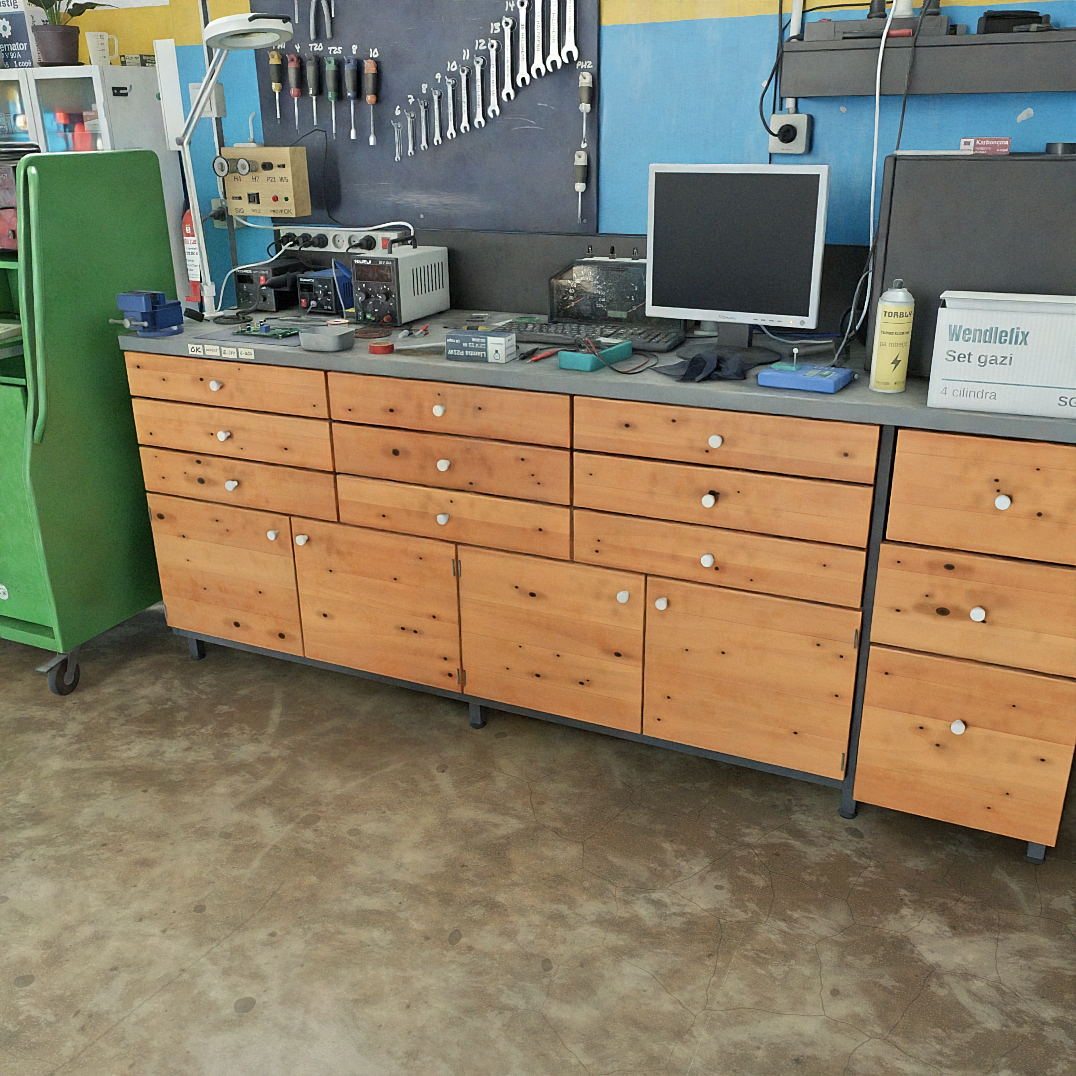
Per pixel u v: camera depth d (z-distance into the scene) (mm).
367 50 2752
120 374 2759
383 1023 1770
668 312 2300
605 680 2348
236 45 2372
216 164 2740
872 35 2119
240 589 2730
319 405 2421
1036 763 1998
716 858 2152
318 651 2689
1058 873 2097
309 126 2899
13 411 2556
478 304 2863
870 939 1936
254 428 2526
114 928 1987
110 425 2754
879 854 2157
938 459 1884
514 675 2450
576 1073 1673
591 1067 1683
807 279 2137
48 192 2483
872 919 1984
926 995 1811
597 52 2510
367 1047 1725
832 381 1956
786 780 2401
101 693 2807
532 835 2229
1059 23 2126
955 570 1938
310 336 2380
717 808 2307
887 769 2133
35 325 2466
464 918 2000
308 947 1935
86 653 3020
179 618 2866
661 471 2118
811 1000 1804
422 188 2820
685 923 1980
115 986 1853
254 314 2861
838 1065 1680
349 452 2431
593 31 2496
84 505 2714
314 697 2773
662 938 1945
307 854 2180
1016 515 1860
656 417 2083
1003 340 1787
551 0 2491
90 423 2694
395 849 2192
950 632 1982
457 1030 1754
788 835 2218
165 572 2827
